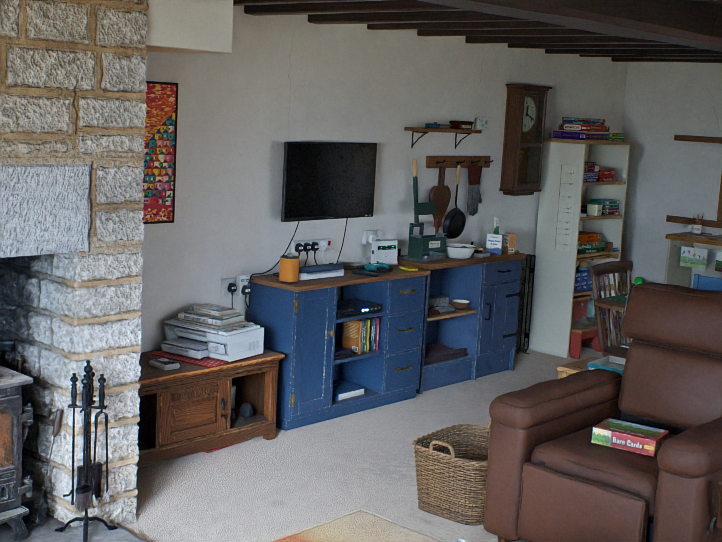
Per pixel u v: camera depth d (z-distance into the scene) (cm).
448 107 688.7
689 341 437.9
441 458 452.4
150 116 517.6
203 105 542.7
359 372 630.1
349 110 621.6
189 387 506.0
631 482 387.2
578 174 754.0
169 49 440.3
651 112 836.7
